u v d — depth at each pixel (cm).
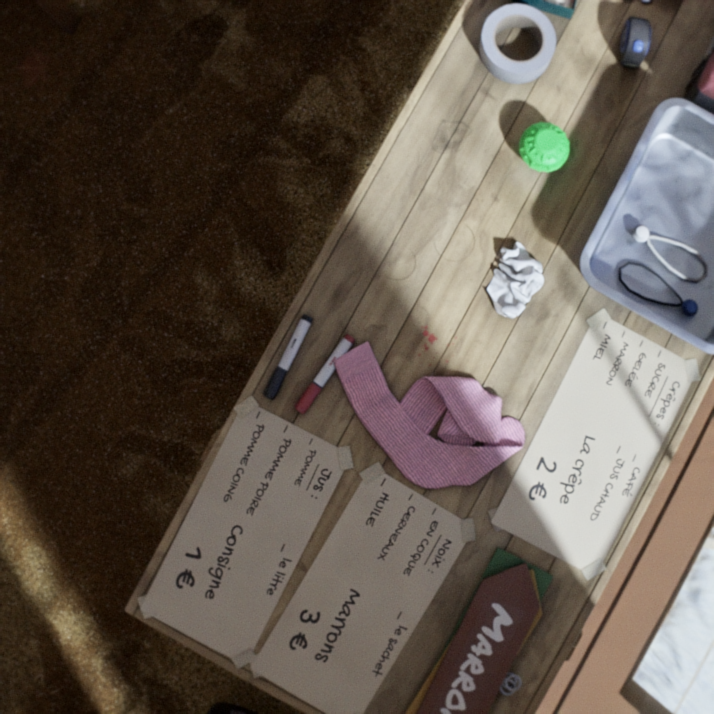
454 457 164.4
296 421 165.4
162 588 162.7
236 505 164.0
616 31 171.7
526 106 170.3
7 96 248.3
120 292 243.8
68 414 241.0
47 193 246.0
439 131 169.9
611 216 163.5
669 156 169.5
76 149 247.0
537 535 163.7
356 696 161.2
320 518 164.0
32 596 237.0
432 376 166.1
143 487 239.5
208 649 162.0
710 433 204.3
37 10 250.5
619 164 169.5
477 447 163.1
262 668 161.5
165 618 162.2
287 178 246.4
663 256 167.9
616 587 211.4
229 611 162.4
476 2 172.1
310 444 165.0
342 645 162.0
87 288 243.8
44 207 245.7
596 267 167.7
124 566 237.8
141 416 241.1
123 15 250.3
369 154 247.0
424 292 167.4
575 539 163.7
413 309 167.1
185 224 245.3
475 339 166.7
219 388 241.7
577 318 167.0
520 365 166.3
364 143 247.3
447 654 159.3
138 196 246.0
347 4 250.6
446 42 171.3
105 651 235.8
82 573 237.6
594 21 171.8
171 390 241.7
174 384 241.8
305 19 250.2
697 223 168.5
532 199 168.8
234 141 247.3
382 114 248.0
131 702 234.7
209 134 247.4
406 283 167.5
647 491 164.5
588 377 166.1
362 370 165.7
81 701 234.7
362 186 168.9
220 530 163.6
